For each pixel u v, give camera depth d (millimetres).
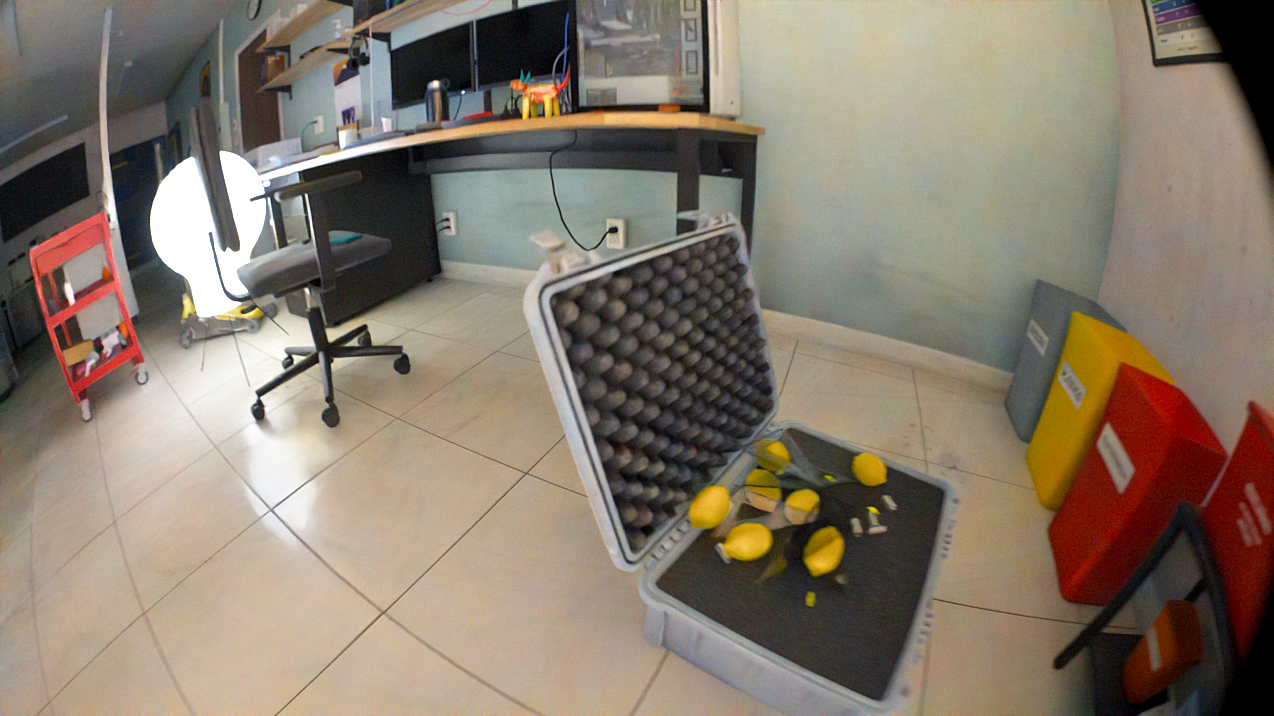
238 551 780
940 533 604
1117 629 382
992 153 937
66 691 286
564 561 827
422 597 745
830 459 810
